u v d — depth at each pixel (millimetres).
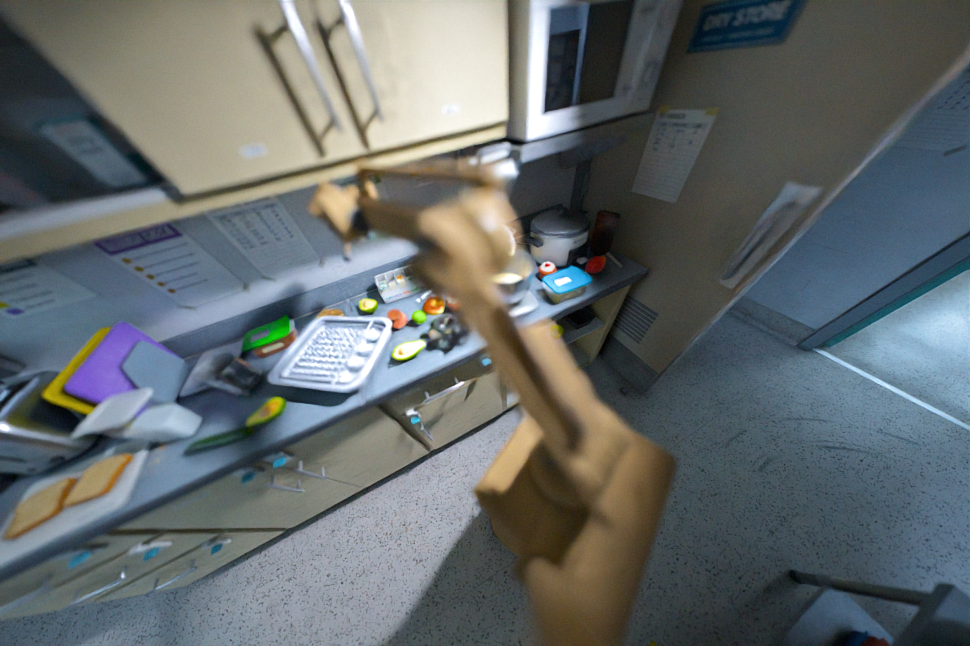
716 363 1657
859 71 529
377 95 513
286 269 938
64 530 591
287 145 503
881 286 1285
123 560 766
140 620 1131
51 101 514
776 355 1646
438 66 525
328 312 1000
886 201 1176
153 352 829
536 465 437
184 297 853
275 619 1083
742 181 759
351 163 581
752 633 915
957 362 1481
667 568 1050
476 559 1139
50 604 749
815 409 1398
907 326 1678
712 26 684
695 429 1400
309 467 893
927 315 1717
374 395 757
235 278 884
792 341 1685
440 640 989
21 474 715
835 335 1540
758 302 1769
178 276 808
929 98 479
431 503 1307
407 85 523
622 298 1180
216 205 527
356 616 1061
